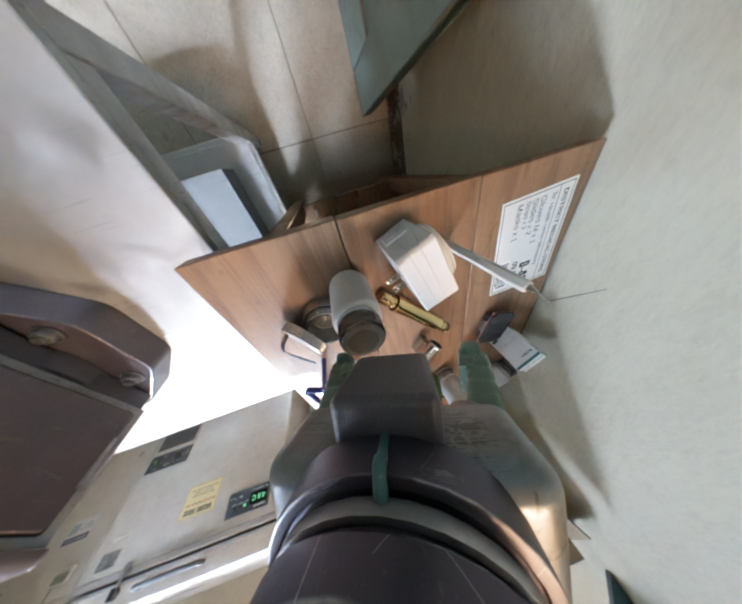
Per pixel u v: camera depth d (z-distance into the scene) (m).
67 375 0.218
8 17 0.128
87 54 0.167
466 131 0.402
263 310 0.231
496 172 0.202
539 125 0.276
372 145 0.764
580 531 0.408
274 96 0.627
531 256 0.287
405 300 0.255
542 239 0.272
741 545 0.220
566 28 0.220
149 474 1.228
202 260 0.184
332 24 0.572
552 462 0.478
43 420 0.192
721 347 0.190
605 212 0.239
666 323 0.220
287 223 0.419
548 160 0.208
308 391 0.273
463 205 0.214
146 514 1.062
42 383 0.198
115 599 0.841
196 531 0.957
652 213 0.204
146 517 1.051
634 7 0.176
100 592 0.866
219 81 0.583
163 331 0.285
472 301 0.315
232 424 1.368
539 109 0.270
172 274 0.243
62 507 0.188
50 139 0.161
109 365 0.248
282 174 0.749
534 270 0.306
